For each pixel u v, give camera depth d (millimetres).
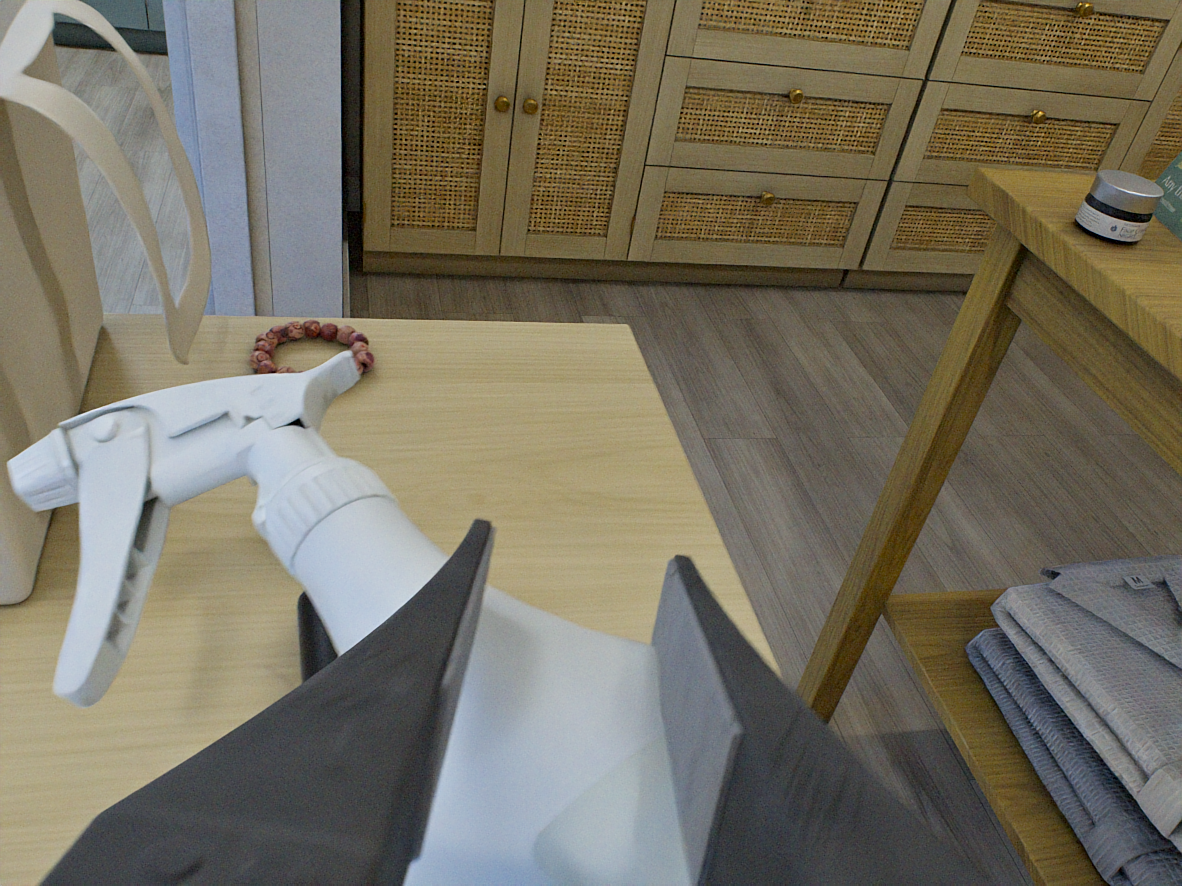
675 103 2057
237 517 483
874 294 2510
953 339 1032
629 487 547
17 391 423
